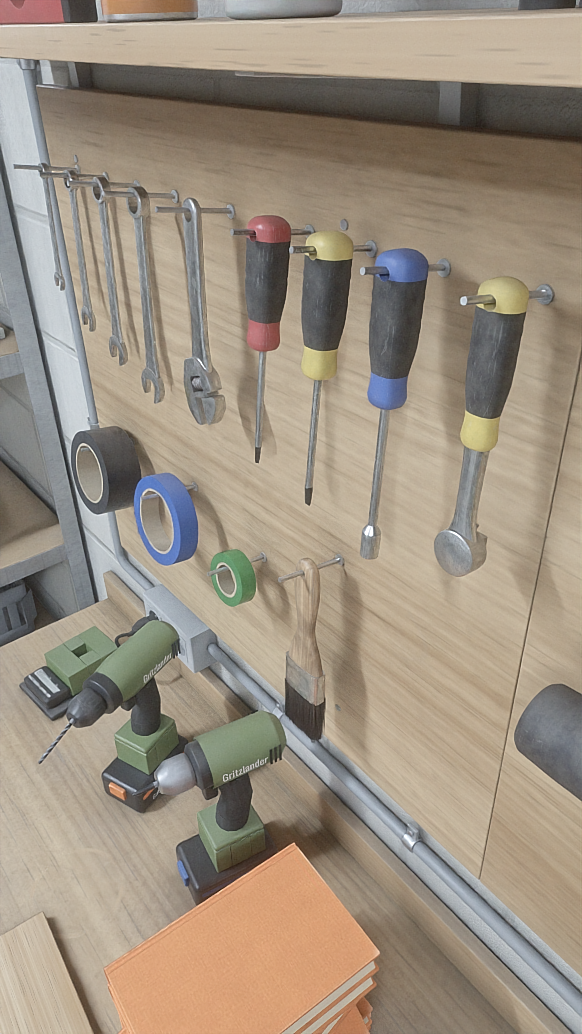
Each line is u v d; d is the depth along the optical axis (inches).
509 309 16.62
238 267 27.54
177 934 29.55
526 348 18.97
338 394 25.62
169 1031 26.78
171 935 29.53
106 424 43.61
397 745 30.94
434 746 28.81
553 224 17.20
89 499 41.27
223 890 30.96
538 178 17.09
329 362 22.13
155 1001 27.59
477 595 23.76
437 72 10.00
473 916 34.21
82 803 43.43
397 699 29.66
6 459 71.65
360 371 24.29
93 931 37.36
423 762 29.84
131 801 42.26
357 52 10.92
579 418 18.50
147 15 16.96
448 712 27.28
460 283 19.86
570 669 21.78
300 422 28.01
